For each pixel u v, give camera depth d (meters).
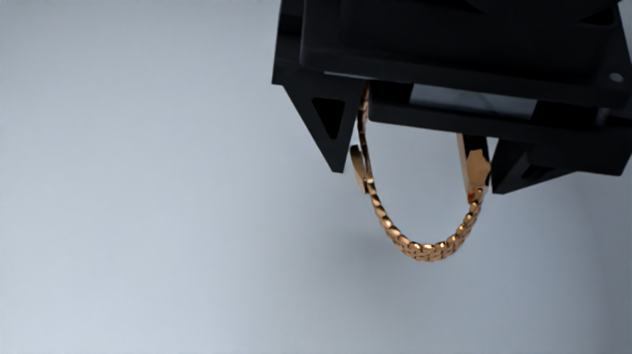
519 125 0.370
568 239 0.529
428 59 0.359
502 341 0.516
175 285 0.522
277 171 0.537
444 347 0.515
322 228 0.529
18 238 0.527
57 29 0.555
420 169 0.537
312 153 0.539
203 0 0.559
